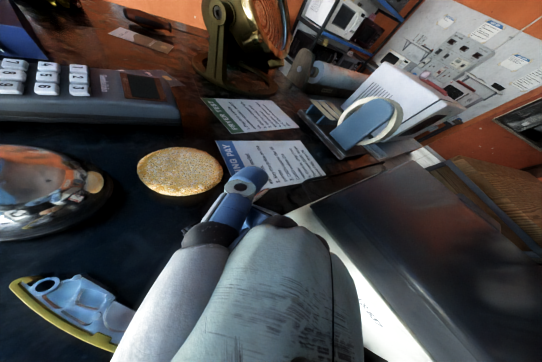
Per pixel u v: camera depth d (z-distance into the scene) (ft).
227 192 0.215
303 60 1.872
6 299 0.281
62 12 0.809
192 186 0.476
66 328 0.268
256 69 1.224
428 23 7.355
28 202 0.270
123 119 0.537
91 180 0.349
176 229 0.436
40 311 0.268
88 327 0.279
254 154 0.711
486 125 9.579
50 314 0.270
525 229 1.639
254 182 0.244
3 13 0.523
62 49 0.665
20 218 0.271
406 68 7.859
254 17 0.667
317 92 2.694
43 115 0.449
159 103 0.537
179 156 0.520
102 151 0.485
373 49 8.762
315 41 5.572
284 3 0.846
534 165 8.791
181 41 1.099
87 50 0.715
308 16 5.601
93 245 0.359
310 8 5.455
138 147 0.535
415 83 1.899
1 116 0.421
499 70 6.480
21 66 0.439
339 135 0.927
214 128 0.719
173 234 0.427
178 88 0.791
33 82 0.439
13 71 0.423
